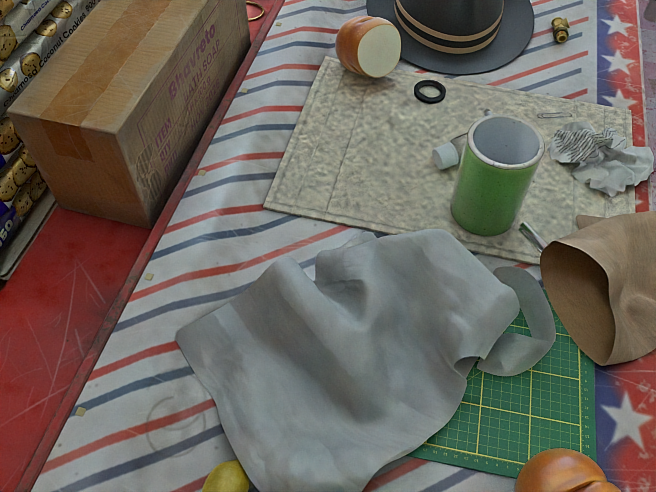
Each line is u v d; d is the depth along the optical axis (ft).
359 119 2.808
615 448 1.949
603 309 2.206
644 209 2.522
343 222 2.462
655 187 5.961
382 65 2.830
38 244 2.416
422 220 2.468
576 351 2.138
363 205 2.513
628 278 2.278
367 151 2.691
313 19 3.140
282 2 3.195
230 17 2.722
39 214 2.706
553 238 2.417
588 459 1.712
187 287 2.199
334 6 3.273
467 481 1.892
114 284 2.309
